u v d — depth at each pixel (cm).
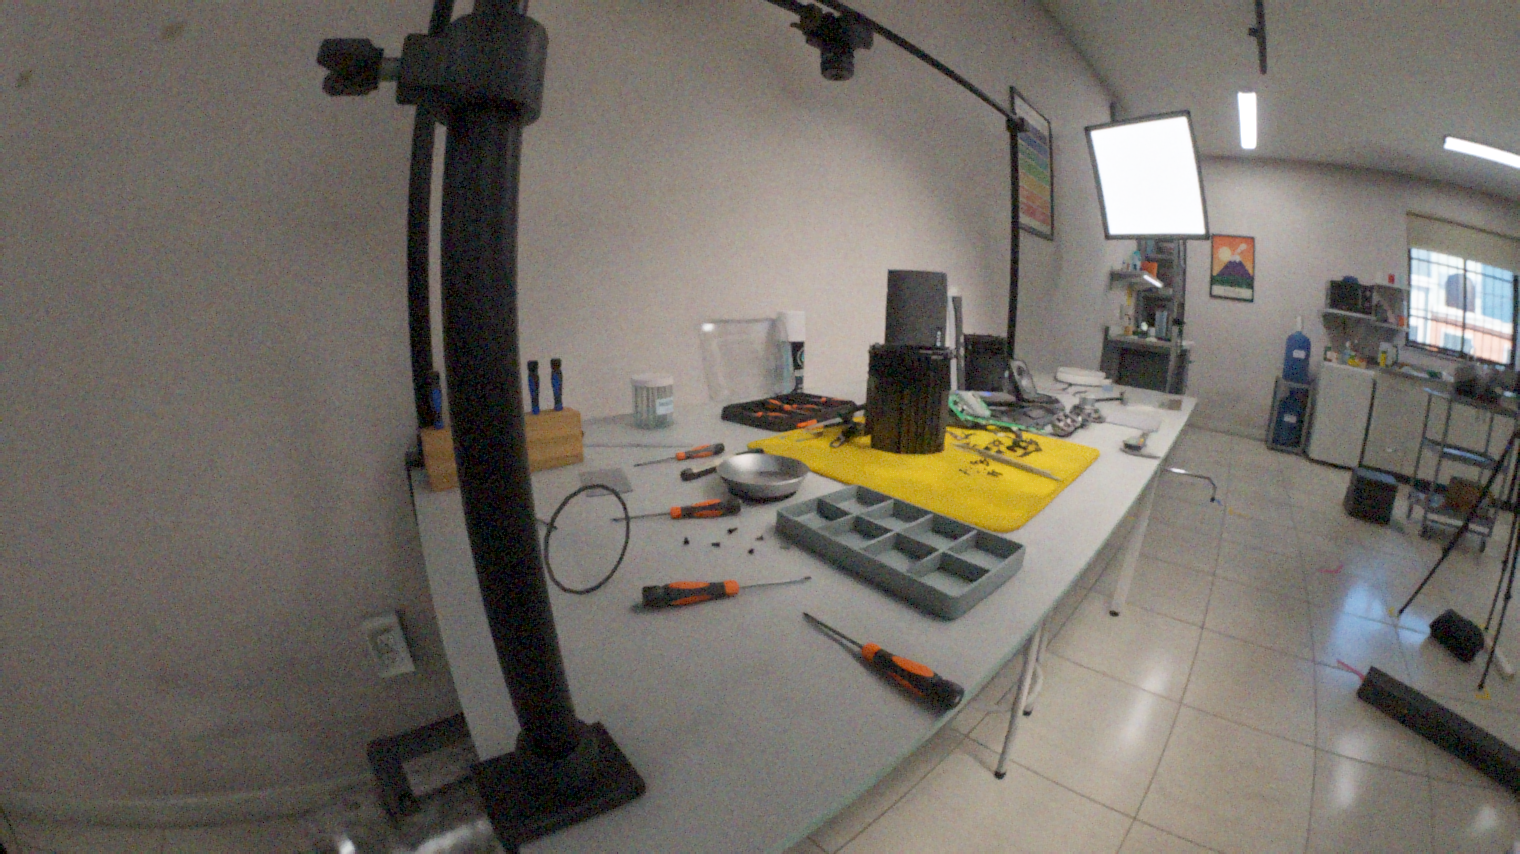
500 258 13.4
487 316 13.4
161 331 39.7
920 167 141.4
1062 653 125.6
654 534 46.1
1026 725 100.5
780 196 110.2
